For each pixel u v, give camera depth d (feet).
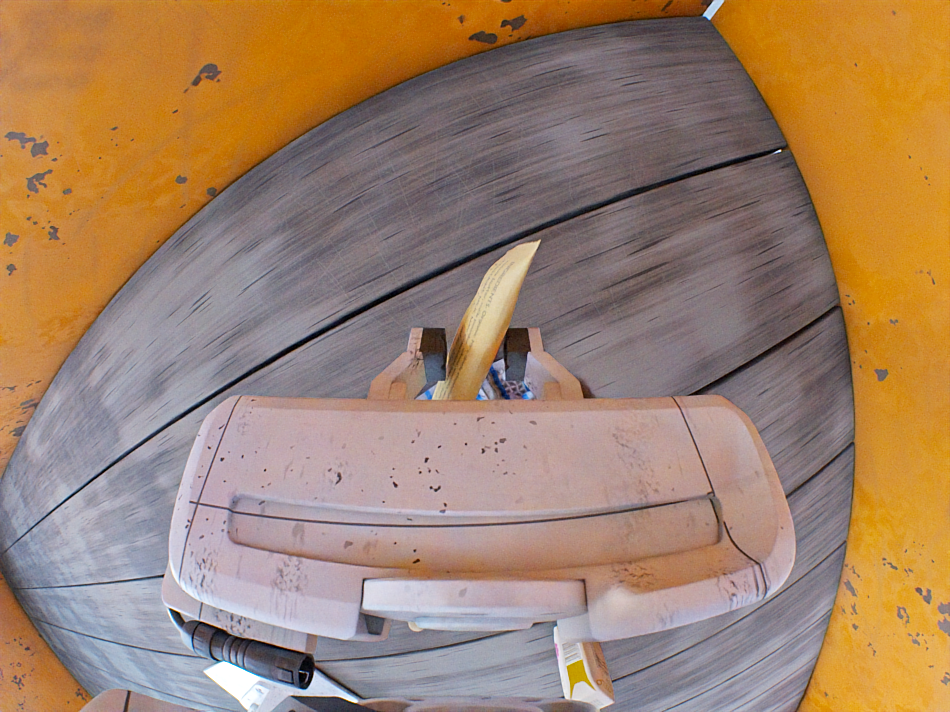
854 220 0.647
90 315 0.933
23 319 0.597
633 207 0.844
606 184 0.838
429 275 0.925
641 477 0.296
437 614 0.211
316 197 0.877
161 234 0.874
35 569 1.448
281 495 0.287
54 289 0.646
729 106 0.764
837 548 0.975
